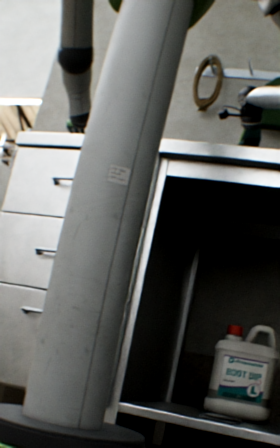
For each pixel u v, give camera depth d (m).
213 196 1.737
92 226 0.983
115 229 0.994
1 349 1.492
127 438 0.974
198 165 1.460
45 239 1.504
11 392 2.096
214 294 1.971
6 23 5.749
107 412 1.424
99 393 0.995
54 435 0.874
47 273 1.489
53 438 0.870
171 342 1.841
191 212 1.814
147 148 1.027
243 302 1.946
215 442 1.905
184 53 2.124
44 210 1.517
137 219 1.029
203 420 1.372
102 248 0.984
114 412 1.420
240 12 2.097
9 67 5.638
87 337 0.973
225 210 1.858
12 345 1.486
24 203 1.535
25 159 1.554
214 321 1.959
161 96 1.040
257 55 2.055
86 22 1.244
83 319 0.971
